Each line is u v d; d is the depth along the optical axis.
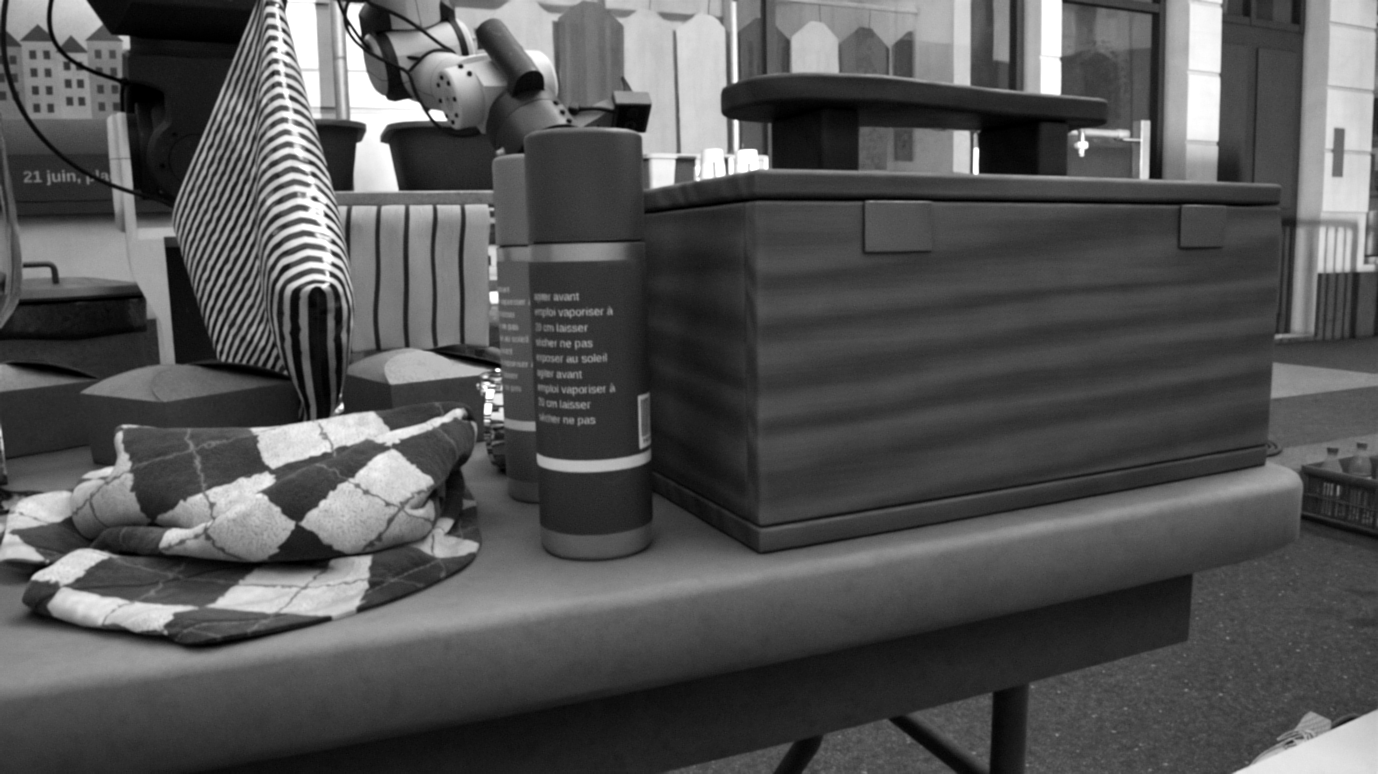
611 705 0.412
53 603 0.335
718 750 0.435
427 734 0.382
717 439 0.436
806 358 0.403
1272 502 0.500
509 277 0.483
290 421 0.643
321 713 0.325
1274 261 0.521
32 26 3.613
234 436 0.417
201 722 0.310
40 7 3.615
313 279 0.531
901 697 0.471
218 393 0.593
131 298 1.846
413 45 1.186
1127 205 0.470
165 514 0.387
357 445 0.409
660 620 0.370
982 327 0.440
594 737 0.411
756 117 0.522
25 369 0.665
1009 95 0.527
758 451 0.400
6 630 0.331
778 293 0.393
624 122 1.054
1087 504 0.471
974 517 0.454
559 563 0.401
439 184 2.010
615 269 0.387
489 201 1.961
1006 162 0.572
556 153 0.378
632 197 0.390
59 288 1.701
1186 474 0.511
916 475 0.434
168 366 0.625
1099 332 0.471
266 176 0.582
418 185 2.011
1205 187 0.491
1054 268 0.454
